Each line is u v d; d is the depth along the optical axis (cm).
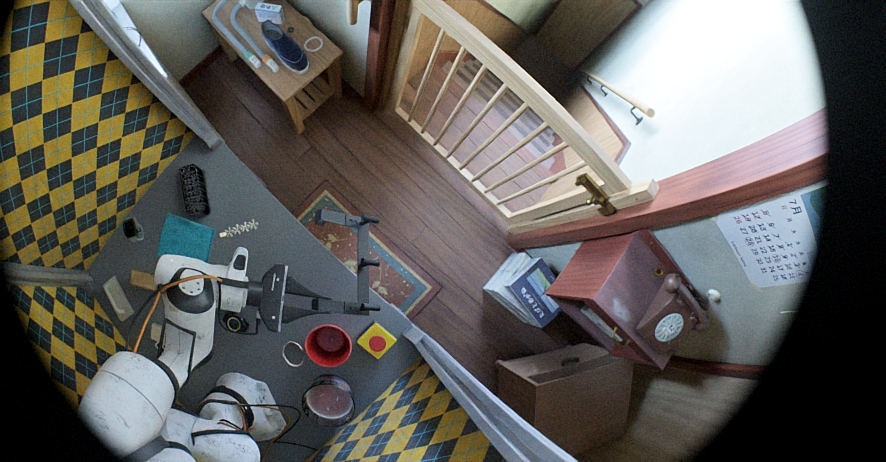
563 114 91.1
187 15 139.9
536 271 145.3
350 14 106.5
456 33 97.9
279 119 175.5
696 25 135.8
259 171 167.9
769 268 51.5
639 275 85.5
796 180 36.4
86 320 67.4
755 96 59.6
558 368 124.7
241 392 73.5
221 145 98.7
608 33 432.5
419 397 67.8
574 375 111.9
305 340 79.7
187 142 96.9
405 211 171.6
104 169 69.4
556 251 140.9
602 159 89.4
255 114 174.7
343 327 90.4
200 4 141.8
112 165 71.6
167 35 137.8
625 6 380.5
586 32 461.4
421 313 160.2
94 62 49.3
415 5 101.3
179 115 79.3
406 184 174.9
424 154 179.6
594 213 107.6
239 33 139.5
